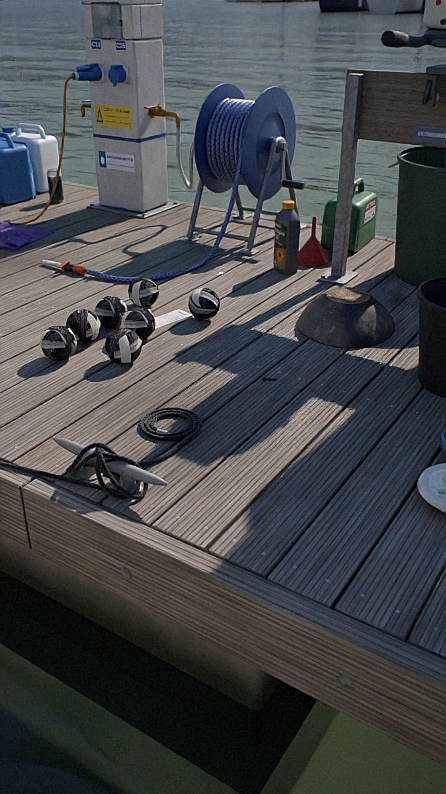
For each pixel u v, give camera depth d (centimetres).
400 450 155.3
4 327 211.9
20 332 209.0
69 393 177.3
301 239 286.5
